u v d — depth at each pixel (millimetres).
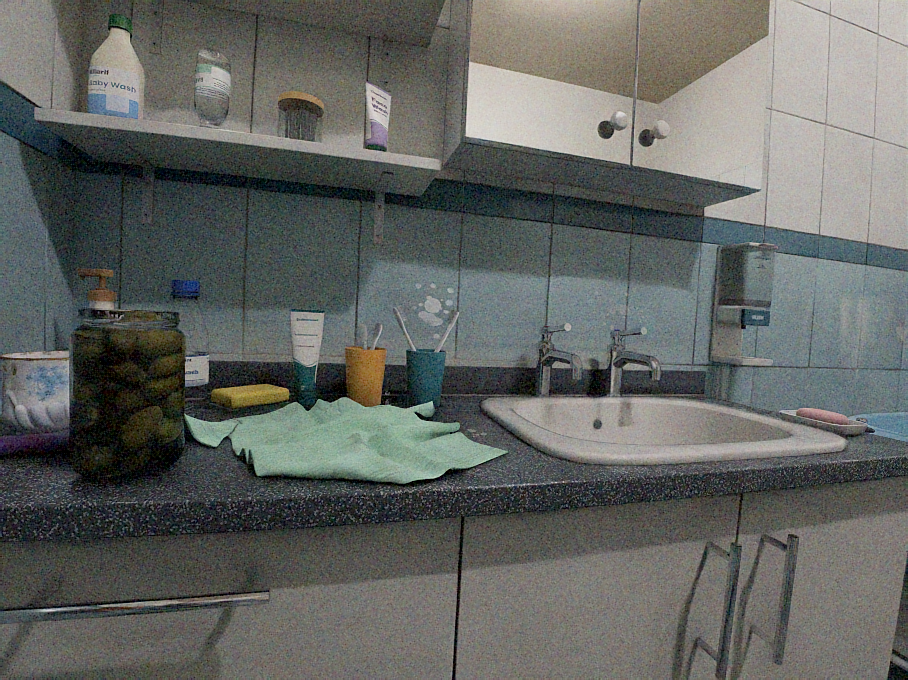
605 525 488
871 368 1238
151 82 727
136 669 370
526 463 488
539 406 811
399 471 409
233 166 721
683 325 1046
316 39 793
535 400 817
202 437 494
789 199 1114
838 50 1136
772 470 512
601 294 981
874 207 1203
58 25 630
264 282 795
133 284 739
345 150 657
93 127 572
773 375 1134
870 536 615
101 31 702
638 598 507
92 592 358
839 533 595
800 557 576
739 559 488
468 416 708
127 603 330
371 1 720
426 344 882
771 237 1104
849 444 633
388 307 857
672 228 1021
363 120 824
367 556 419
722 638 495
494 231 906
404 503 395
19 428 455
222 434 514
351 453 431
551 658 481
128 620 366
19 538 317
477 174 889
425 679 443
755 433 745
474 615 453
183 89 741
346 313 837
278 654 402
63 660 354
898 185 1227
